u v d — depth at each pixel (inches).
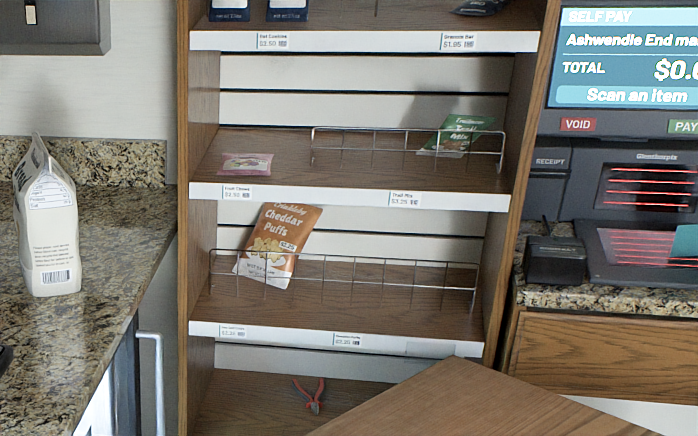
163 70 85.59
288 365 96.29
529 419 65.20
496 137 80.02
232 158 78.02
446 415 66.12
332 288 85.04
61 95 89.09
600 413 65.32
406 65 79.58
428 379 69.93
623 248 72.94
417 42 66.11
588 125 74.58
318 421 89.71
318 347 94.46
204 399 93.85
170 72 85.52
